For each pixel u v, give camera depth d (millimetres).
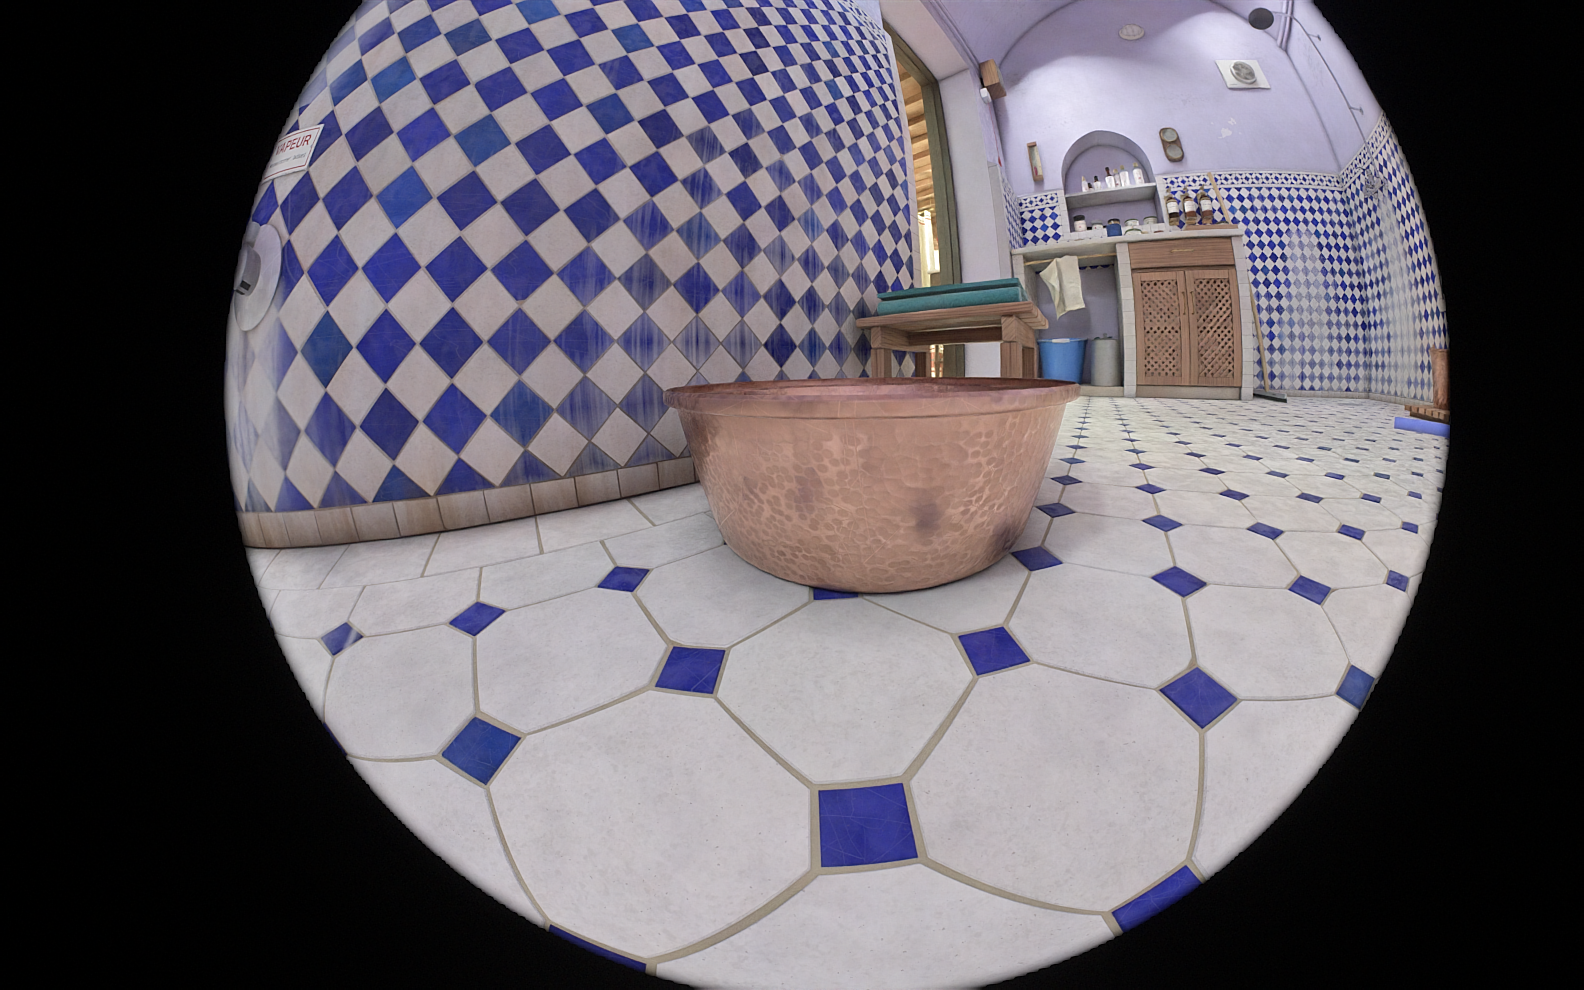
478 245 227
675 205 391
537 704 86
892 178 779
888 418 155
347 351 131
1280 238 920
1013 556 231
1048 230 1885
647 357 381
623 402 359
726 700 115
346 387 132
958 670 131
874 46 757
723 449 200
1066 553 220
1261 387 1106
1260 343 981
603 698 102
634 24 293
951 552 192
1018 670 123
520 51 200
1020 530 230
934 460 169
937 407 152
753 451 186
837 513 181
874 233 721
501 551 201
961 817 60
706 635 158
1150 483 327
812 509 184
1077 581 183
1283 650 61
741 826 59
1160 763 52
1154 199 1524
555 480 300
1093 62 1443
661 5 311
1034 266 1872
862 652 149
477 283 232
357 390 141
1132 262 1300
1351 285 607
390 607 92
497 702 78
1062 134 1723
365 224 128
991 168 1652
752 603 190
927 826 59
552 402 299
